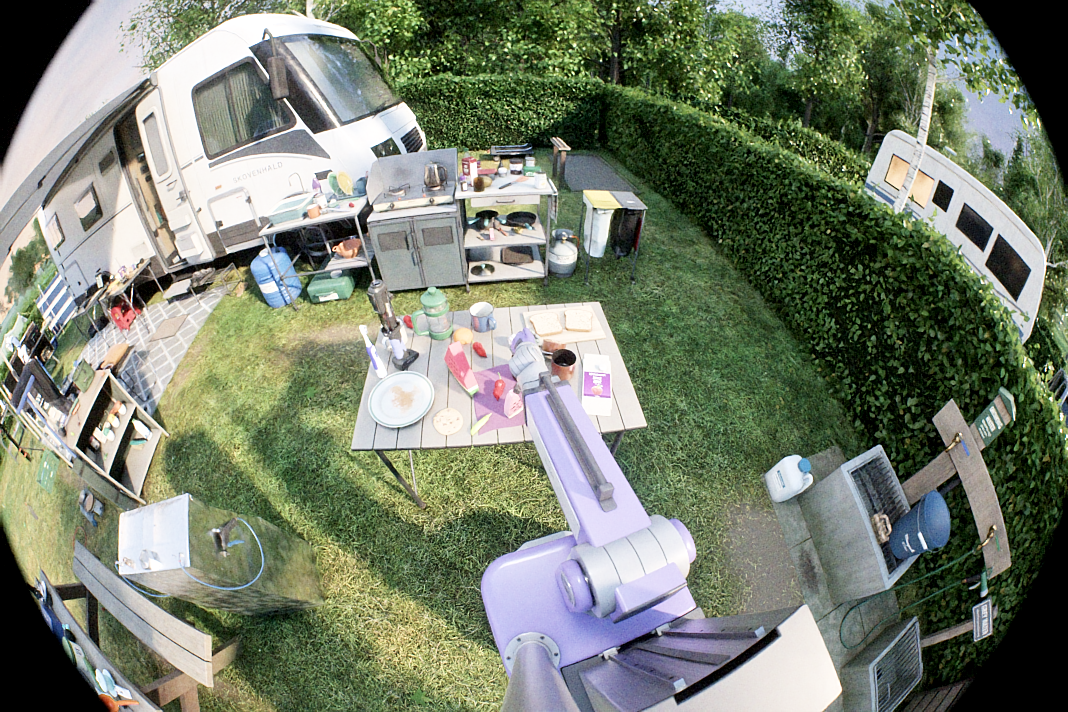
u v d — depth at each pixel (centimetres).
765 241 230.2
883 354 133.7
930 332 94.2
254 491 135.4
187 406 167.7
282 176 218.4
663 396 189.6
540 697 12.3
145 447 126.5
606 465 49.4
